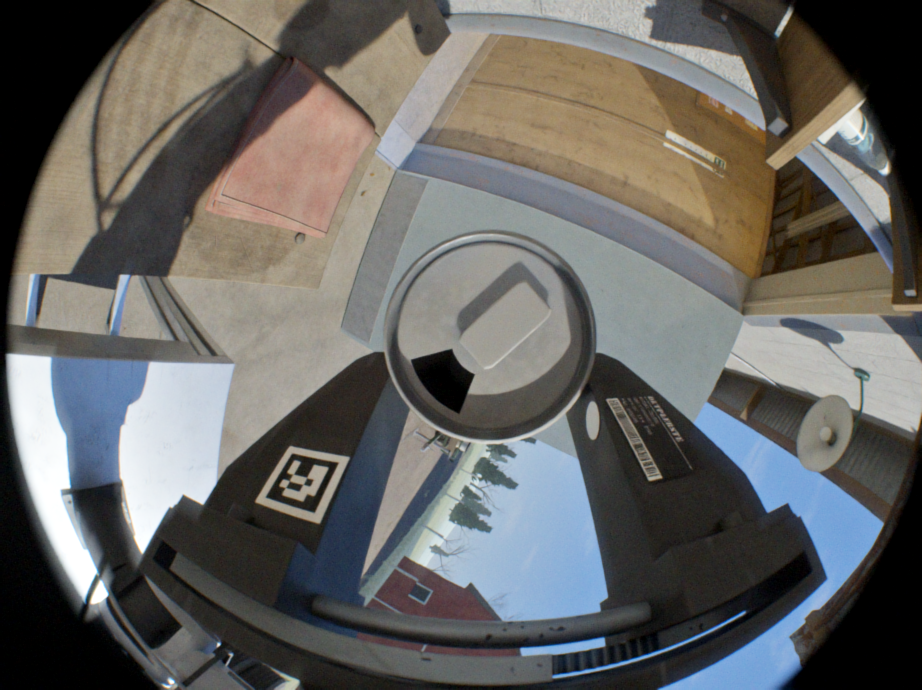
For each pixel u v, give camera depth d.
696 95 1.026
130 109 0.056
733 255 1.112
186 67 0.077
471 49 1.341
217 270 0.218
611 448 0.062
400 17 0.209
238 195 0.197
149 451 0.163
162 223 0.140
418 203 1.479
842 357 0.550
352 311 1.695
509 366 0.076
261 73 0.142
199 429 0.229
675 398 1.207
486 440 0.075
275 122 0.186
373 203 1.495
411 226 1.512
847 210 0.859
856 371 0.479
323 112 0.223
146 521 0.150
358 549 0.056
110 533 0.073
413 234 1.514
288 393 1.518
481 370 0.077
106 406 0.111
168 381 0.180
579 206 1.295
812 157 0.181
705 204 1.134
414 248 1.522
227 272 0.230
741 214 1.066
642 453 0.057
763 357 1.420
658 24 0.186
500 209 1.357
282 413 1.523
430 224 1.477
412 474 5.698
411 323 0.078
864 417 0.621
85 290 0.323
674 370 1.197
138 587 0.061
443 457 8.649
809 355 0.821
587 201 1.282
